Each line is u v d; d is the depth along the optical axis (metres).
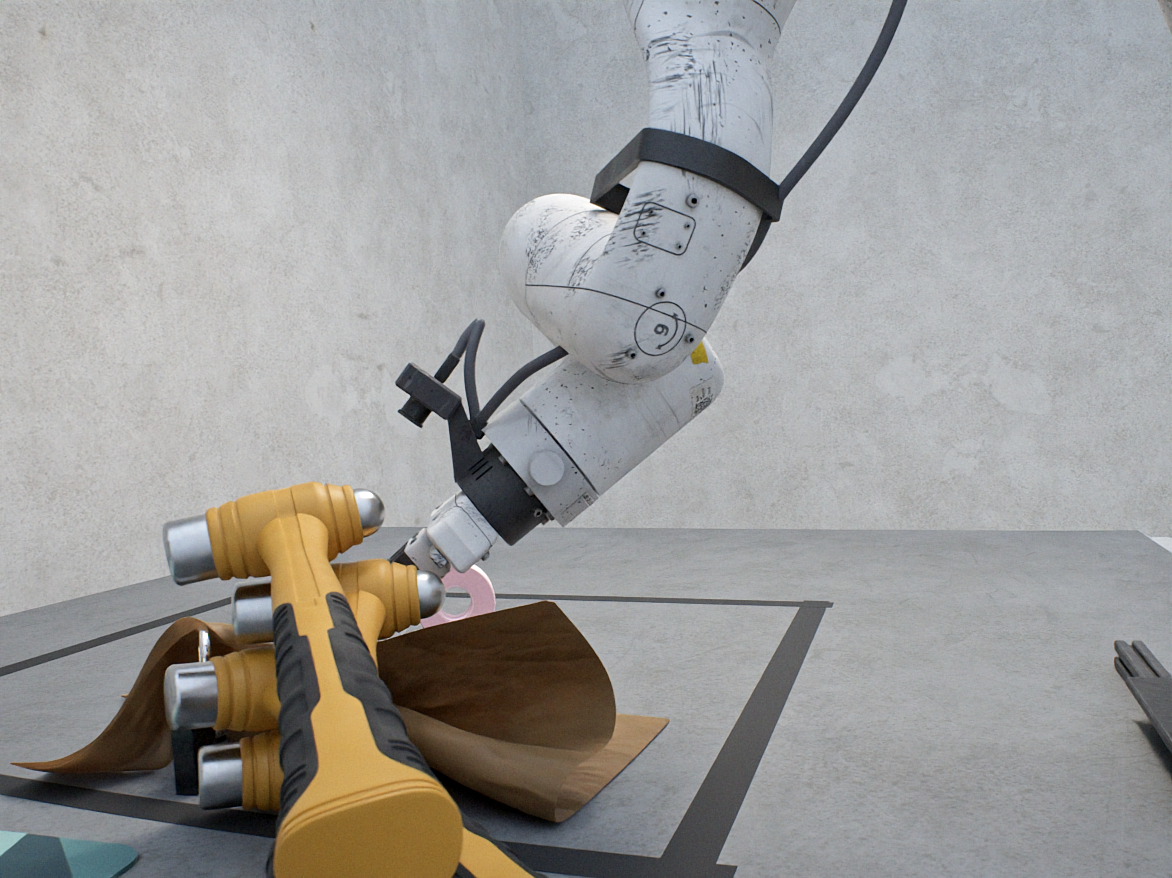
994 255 2.305
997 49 2.277
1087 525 2.270
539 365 0.543
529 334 2.677
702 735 0.626
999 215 2.297
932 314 2.357
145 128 1.417
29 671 0.829
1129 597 0.980
